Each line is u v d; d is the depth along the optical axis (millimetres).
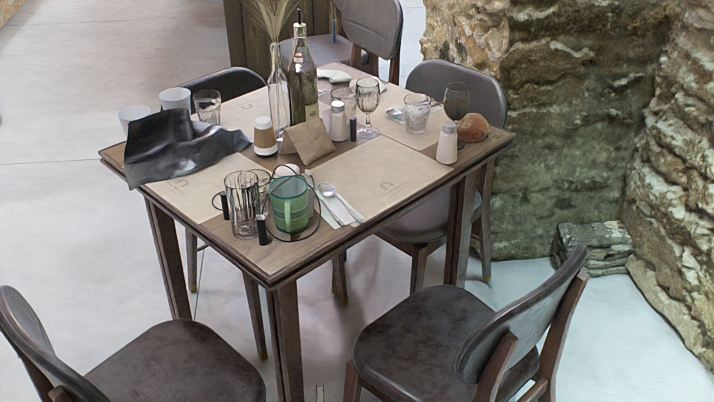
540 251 2754
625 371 2278
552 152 2491
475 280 2668
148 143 1881
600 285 2635
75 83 4252
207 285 2663
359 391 1826
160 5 5483
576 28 2226
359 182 1767
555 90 2344
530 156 2492
